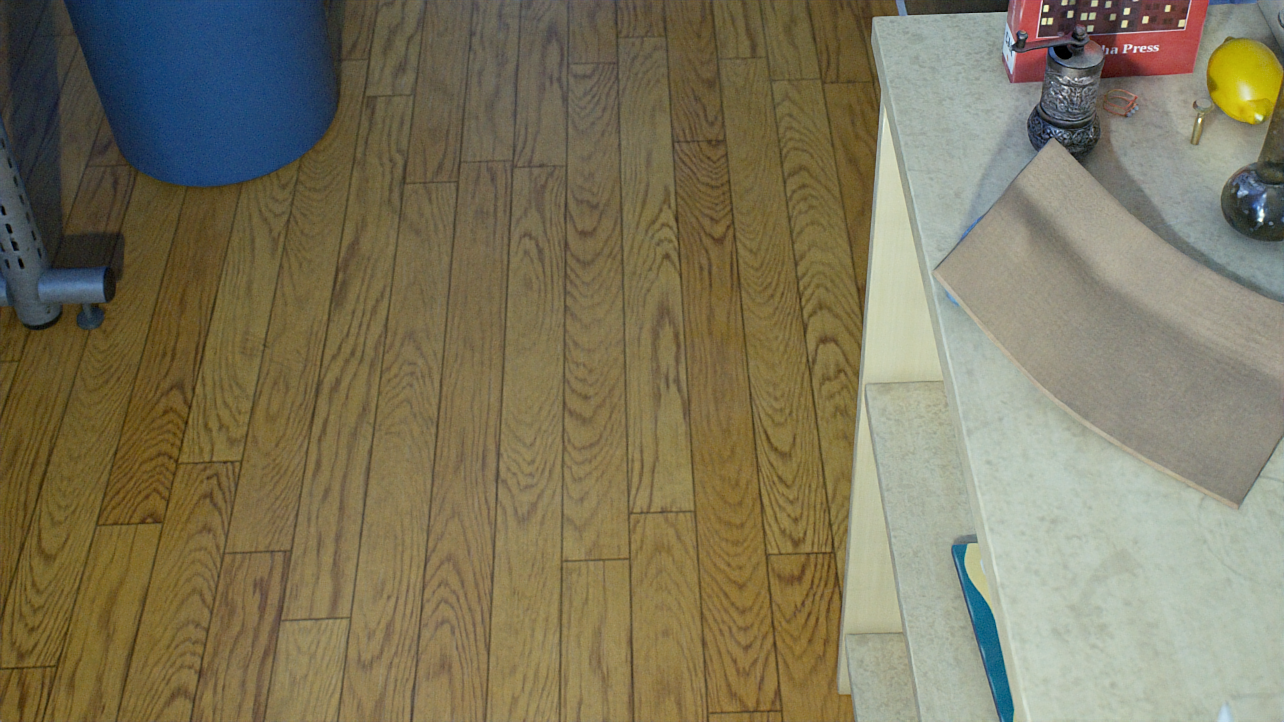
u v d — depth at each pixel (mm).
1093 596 918
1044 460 988
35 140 2583
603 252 2366
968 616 1355
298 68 2434
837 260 2342
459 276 2338
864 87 2628
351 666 1884
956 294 1009
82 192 2490
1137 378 1023
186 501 2061
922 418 1508
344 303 2305
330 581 1968
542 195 2459
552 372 2200
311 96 2485
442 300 2304
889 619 1760
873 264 1451
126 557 2002
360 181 2492
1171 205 1148
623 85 2647
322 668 1883
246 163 2461
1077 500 966
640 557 1981
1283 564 931
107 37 2321
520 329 2259
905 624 1352
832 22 2757
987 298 1017
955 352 1052
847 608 1748
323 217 2435
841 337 2234
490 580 1963
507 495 2054
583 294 2305
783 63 2678
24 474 2100
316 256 2375
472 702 1846
